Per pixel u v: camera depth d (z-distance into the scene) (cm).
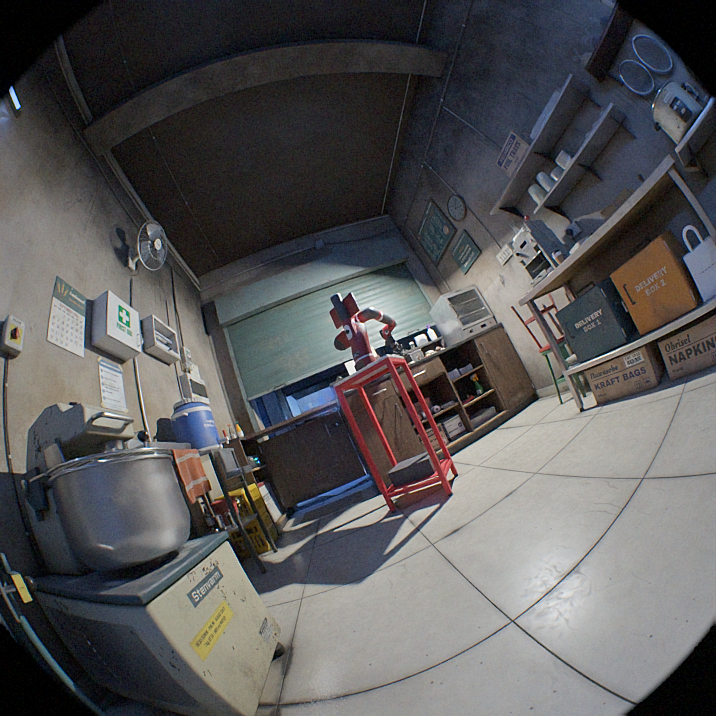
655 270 62.6
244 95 141.5
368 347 176.1
